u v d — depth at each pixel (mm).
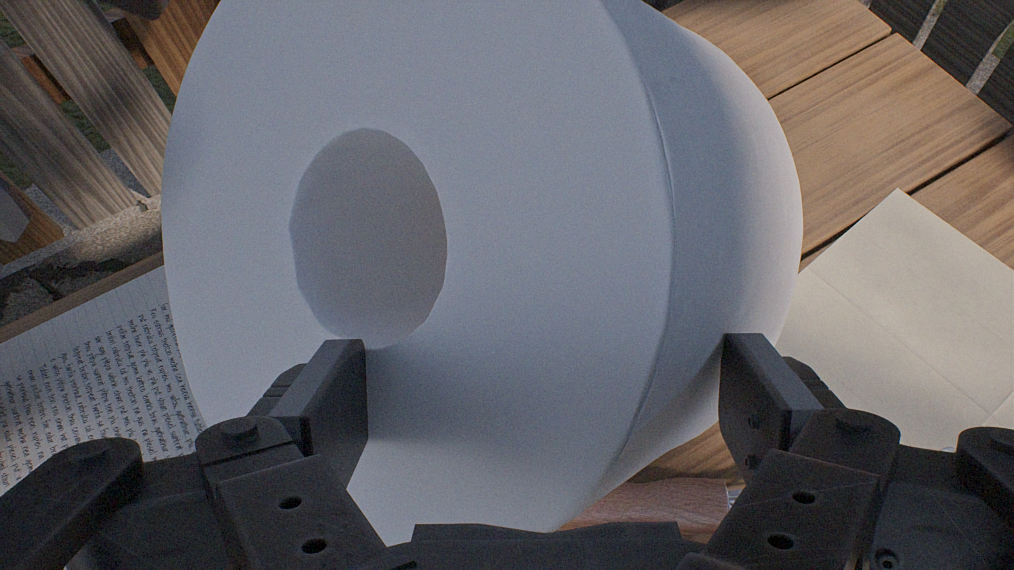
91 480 96
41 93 949
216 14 167
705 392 153
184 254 181
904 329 509
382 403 150
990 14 1051
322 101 152
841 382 493
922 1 1137
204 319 179
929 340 504
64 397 514
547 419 129
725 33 652
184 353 184
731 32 653
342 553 72
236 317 172
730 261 140
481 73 131
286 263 162
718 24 658
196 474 106
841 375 495
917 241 542
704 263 127
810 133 595
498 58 129
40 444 498
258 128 163
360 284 176
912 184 567
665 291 116
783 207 175
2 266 1139
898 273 530
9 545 83
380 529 153
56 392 516
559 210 125
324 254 169
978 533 98
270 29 158
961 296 519
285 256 162
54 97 983
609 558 80
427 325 142
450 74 134
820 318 516
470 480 139
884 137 589
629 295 119
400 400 147
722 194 136
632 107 116
